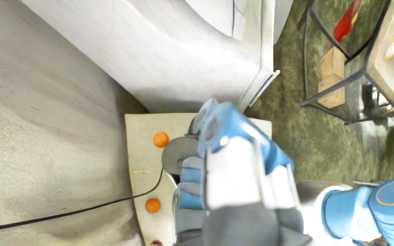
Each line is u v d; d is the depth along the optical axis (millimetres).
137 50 237
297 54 1299
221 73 335
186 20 221
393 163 3734
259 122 547
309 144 1674
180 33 219
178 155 262
